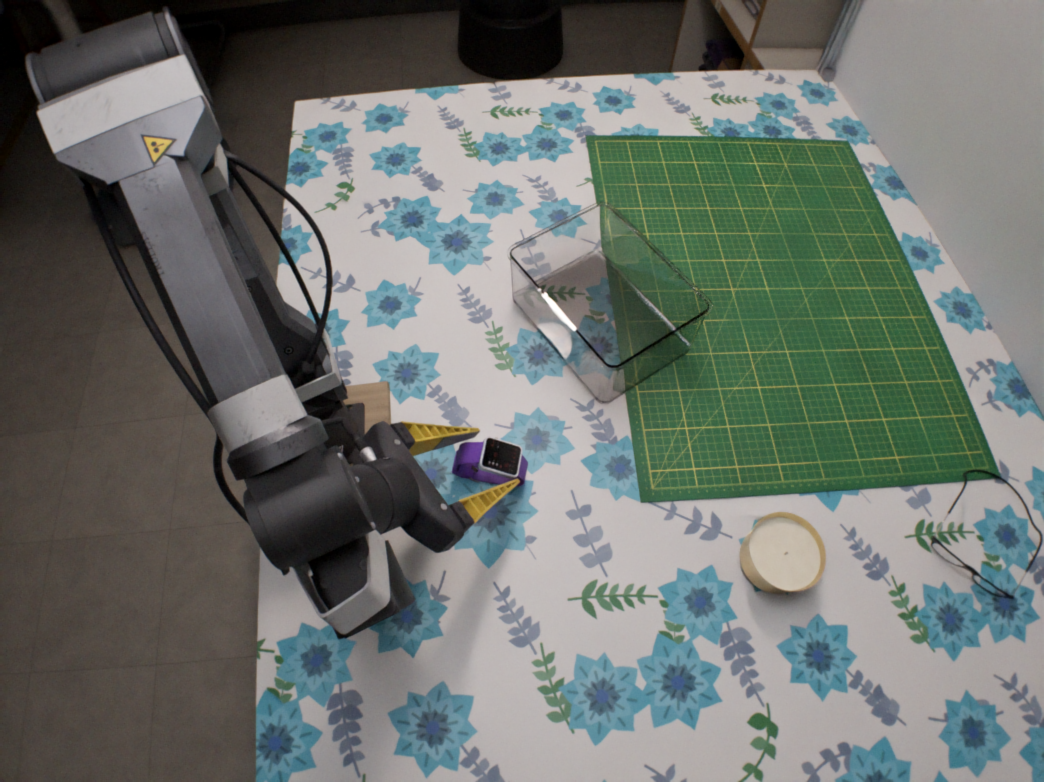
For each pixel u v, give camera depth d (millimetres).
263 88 2120
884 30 859
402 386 689
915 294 772
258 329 311
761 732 519
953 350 732
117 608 1227
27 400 1470
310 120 922
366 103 944
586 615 570
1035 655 548
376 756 505
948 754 506
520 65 2106
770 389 694
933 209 829
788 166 888
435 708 527
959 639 558
